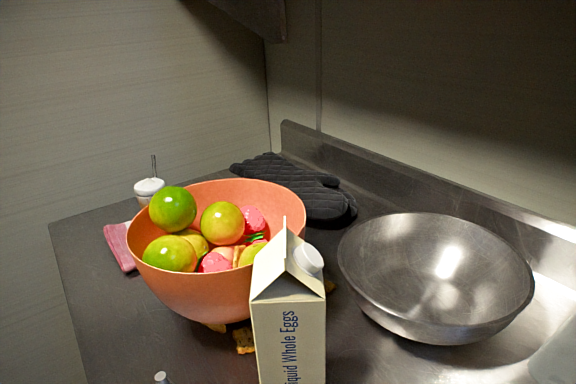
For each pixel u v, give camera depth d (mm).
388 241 661
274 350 384
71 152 943
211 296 449
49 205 962
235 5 929
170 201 541
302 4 925
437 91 699
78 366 1196
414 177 767
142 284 660
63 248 770
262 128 1238
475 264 606
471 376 474
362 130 894
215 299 453
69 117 911
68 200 984
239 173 942
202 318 489
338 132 968
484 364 487
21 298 1013
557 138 562
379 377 479
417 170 770
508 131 617
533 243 608
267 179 877
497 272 573
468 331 441
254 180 635
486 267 591
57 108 889
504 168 642
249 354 520
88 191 1003
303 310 355
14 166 886
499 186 660
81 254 748
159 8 929
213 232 565
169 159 1097
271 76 1140
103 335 564
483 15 591
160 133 1052
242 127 1194
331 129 987
